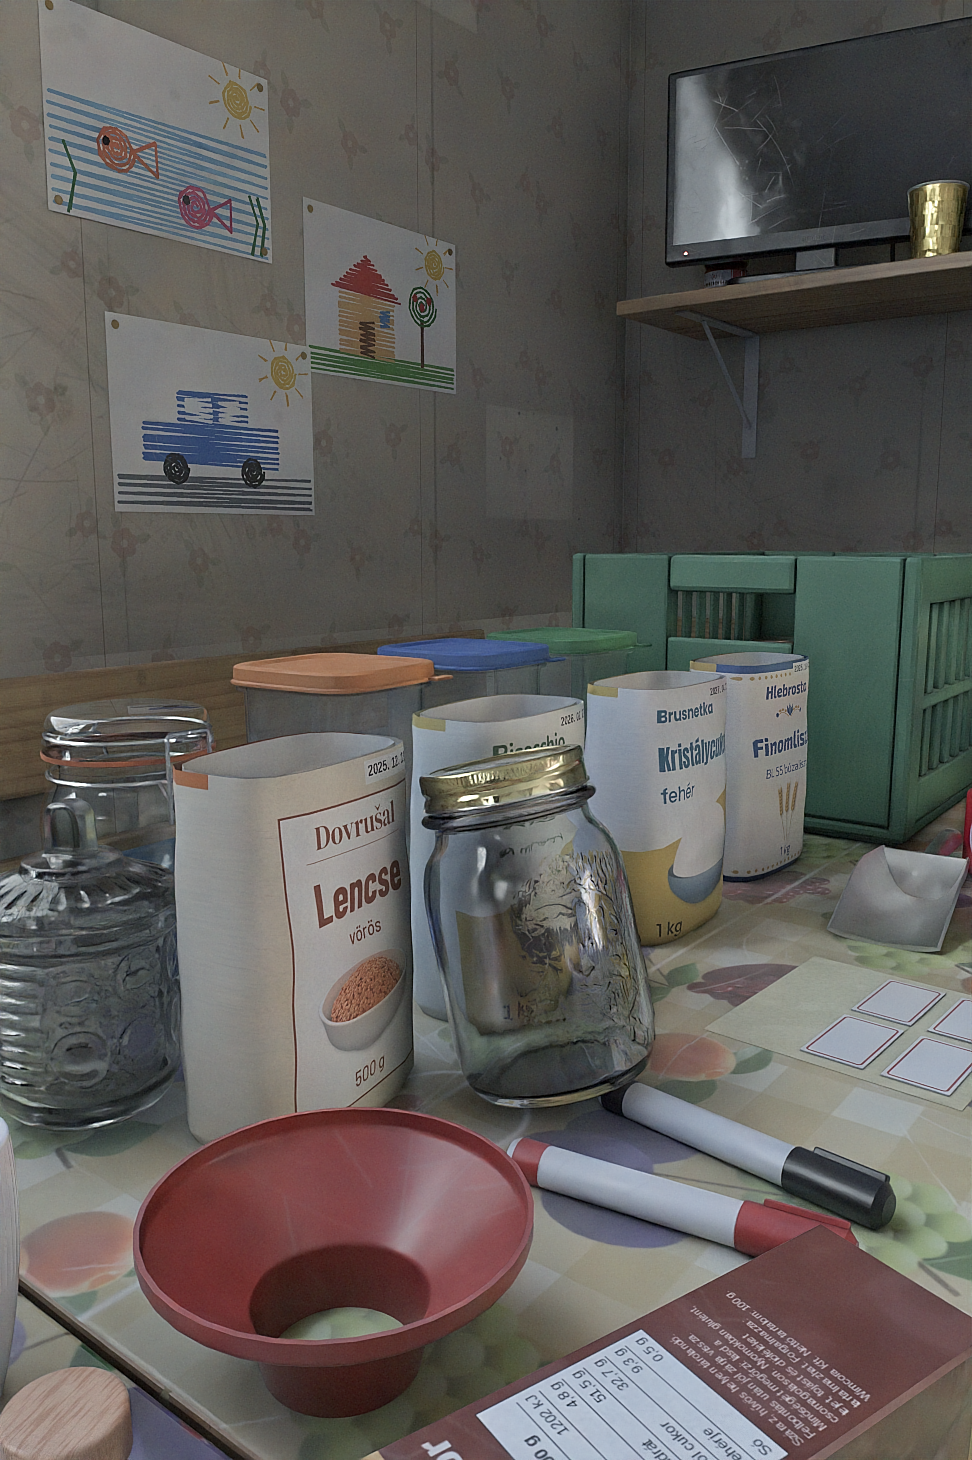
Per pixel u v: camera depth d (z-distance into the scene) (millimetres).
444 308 1581
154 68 1173
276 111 1309
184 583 1282
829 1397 198
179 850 404
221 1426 289
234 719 1299
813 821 869
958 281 1432
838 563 828
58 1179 403
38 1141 428
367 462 1495
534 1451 186
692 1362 207
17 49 1055
